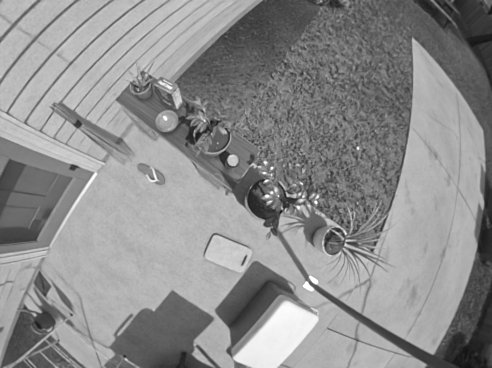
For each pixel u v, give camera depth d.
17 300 1.025
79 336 1.092
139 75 1.068
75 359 1.035
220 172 1.066
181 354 1.087
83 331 1.113
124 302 1.221
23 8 0.382
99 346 1.081
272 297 1.037
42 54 0.577
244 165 1.075
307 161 1.559
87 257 1.305
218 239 1.339
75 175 1.253
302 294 1.238
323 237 1.170
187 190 1.454
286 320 0.878
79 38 0.695
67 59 0.706
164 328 1.172
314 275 1.276
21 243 0.957
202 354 1.108
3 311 0.844
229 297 1.250
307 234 1.363
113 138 1.431
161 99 1.137
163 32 1.162
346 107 1.695
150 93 1.163
